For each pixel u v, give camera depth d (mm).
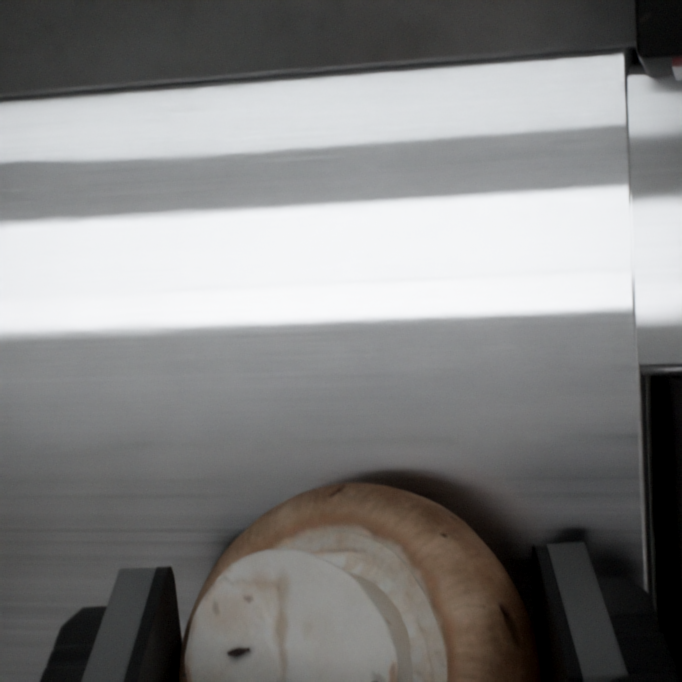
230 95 214
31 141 223
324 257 213
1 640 231
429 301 209
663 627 259
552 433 206
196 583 222
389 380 212
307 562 179
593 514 206
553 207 204
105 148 220
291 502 202
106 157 220
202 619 186
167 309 219
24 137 223
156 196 218
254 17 199
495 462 209
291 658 179
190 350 219
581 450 206
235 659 183
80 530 226
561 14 192
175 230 218
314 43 202
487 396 208
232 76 212
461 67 206
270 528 198
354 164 211
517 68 204
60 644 188
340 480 215
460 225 207
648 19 173
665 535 258
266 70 208
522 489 208
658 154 200
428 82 207
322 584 178
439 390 210
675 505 221
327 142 211
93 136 220
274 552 181
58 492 226
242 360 217
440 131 207
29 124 223
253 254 215
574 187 203
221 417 219
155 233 219
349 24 198
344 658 176
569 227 204
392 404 212
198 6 198
